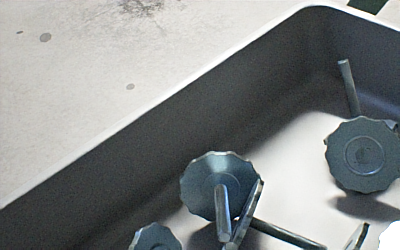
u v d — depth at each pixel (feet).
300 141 1.177
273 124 1.223
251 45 1.168
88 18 2.712
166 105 1.066
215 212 0.963
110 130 1.012
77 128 2.138
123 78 2.336
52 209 0.960
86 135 2.104
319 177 1.100
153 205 1.086
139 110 1.044
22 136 2.136
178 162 1.117
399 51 1.157
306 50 1.276
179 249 0.947
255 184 0.983
